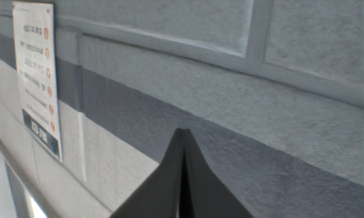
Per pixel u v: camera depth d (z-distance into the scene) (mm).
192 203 74
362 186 148
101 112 329
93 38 308
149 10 238
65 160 445
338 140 153
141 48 257
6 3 508
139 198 72
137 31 256
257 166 196
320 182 166
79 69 349
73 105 377
